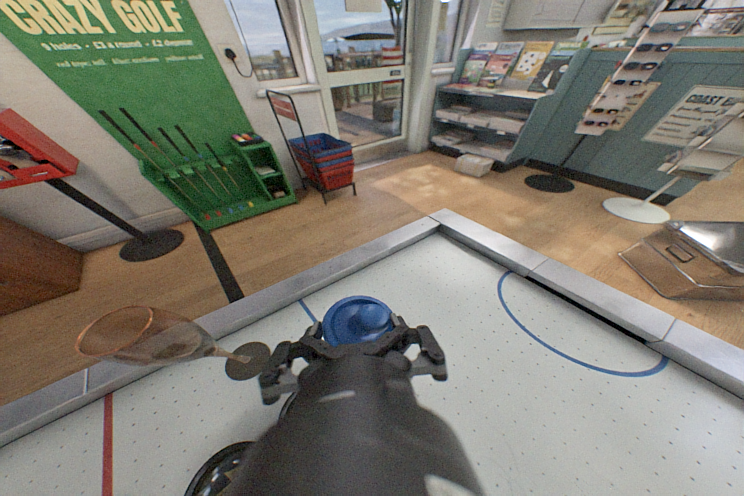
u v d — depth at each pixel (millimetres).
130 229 1452
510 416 306
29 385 963
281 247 1566
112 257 1539
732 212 1715
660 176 1724
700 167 1315
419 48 1955
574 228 1628
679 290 1122
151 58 1149
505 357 362
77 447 295
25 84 1016
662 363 349
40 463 284
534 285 463
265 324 416
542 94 1821
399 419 90
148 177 1268
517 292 452
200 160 1572
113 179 1404
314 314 428
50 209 1343
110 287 1346
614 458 273
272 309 424
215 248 1572
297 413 96
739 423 294
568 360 356
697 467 265
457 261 518
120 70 1123
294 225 1749
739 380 303
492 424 300
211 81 1328
